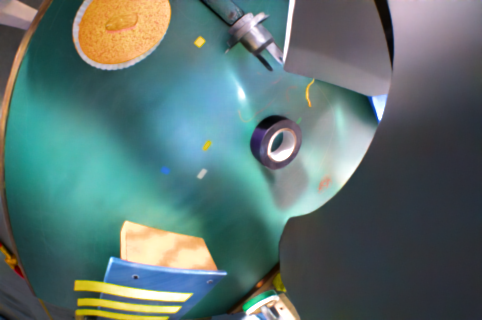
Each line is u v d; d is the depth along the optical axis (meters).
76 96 0.101
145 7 0.086
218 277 0.168
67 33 0.076
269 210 0.255
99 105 0.114
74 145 0.113
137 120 0.133
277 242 0.310
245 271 0.310
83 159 0.121
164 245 0.165
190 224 0.201
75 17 0.067
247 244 0.269
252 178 0.214
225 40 0.138
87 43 0.080
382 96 0.293
